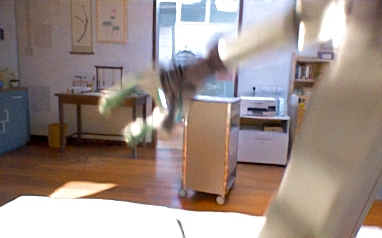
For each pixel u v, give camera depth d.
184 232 0.897
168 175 3.257
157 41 4.189
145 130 0.541
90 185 2.923
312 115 0.277
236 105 2.693
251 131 3.689
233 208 2.544
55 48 4.305
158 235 0.833
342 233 0.271
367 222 2.393
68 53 4.293
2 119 3.680
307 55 3.893
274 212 0.323
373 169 0.245
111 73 4.262
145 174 3.265
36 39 4.318
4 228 0.870
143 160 3.751
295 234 0.297
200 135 2.569
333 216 0.262
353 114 0.240
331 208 0.262
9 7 4.174
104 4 4.113
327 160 0.264
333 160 0.258
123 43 4.175
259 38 0.332
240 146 3.712
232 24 6.492
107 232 0.852
